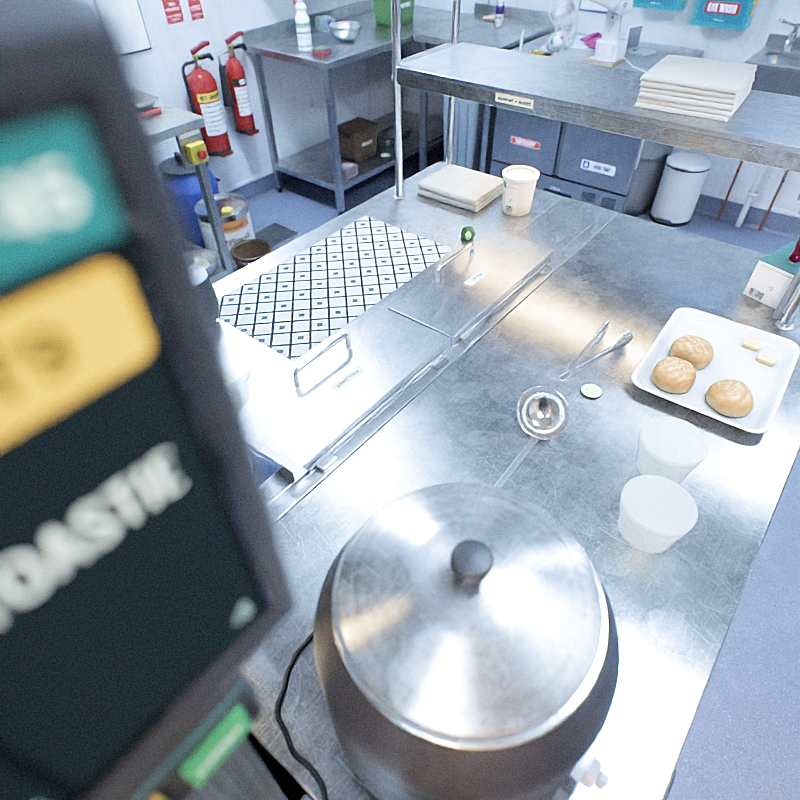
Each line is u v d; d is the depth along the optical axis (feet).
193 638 0.731
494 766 1.634
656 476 3.419
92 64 0.367
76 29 0.354
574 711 1.678
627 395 3.924
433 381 4.061
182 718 0.803
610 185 10.608
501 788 1.657
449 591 1.794
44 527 0.483
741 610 5.864
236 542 0.714
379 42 11.043
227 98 11.004
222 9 10.523
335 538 3.140
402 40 11.281
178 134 7.951
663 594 2.884
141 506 0.560
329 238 5.562
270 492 3.371
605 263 5.162
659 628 2.760
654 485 3.371
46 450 0.453
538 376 4.077
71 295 0.415
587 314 4.607
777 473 3.425
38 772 0.611
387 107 15.036
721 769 4.877
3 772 0.571
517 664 1.676
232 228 10.078
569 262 5.185
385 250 5.382
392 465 3.506
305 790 2.315
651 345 4.201
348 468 3.493
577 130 10.430
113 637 0.611
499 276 4.829
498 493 2.166
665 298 4.751
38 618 0.520
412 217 5.860
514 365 4.167
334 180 11.734
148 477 0.550
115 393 0.480
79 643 0.575
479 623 1.724
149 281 0.461
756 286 4.661
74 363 0.440
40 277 0.393
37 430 0.440
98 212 0.405
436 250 5.369
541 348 4.304
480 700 1.630
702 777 4.837
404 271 5.110
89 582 0.550
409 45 14.166
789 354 4.156
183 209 10.575
